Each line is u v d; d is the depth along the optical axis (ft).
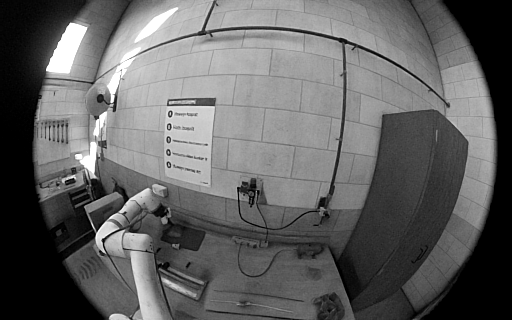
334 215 2.711
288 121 2.529
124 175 3.145
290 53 2.332
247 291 1.498
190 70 2.525
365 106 2.343
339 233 2.770
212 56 2.450
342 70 2.285
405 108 2.208
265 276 1.869
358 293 1.453
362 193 2.592
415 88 2.062
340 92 2.360
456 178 0.890
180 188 2.927
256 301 1.310
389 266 1.260
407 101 2.171
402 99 2.188
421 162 1.217
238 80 2.491
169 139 2.765
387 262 1.265
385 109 2.292
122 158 3.058
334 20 2.080
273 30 2.272
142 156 2.935
